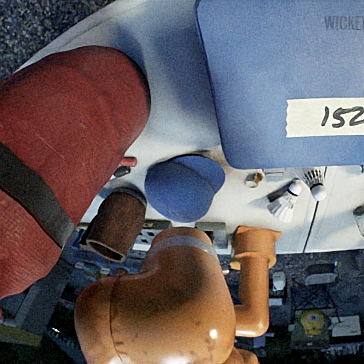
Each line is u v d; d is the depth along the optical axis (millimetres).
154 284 126
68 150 163
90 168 198
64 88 169
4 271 95
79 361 5188
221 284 131
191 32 252
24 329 2968
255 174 404
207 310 104
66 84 172
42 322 3386
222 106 204
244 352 250
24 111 136
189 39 260
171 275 132
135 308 111
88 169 195
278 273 2272
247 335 390
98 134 201
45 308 3543
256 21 137
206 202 422
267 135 214
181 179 398
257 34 145
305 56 146
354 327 2073
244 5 130
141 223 511
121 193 514
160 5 230
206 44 163
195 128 371
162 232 237
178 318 101
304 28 129
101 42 282
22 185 119
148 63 299
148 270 149
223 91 191
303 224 495
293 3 117
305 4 115
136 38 271
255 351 4142
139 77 293
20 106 136
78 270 4745
